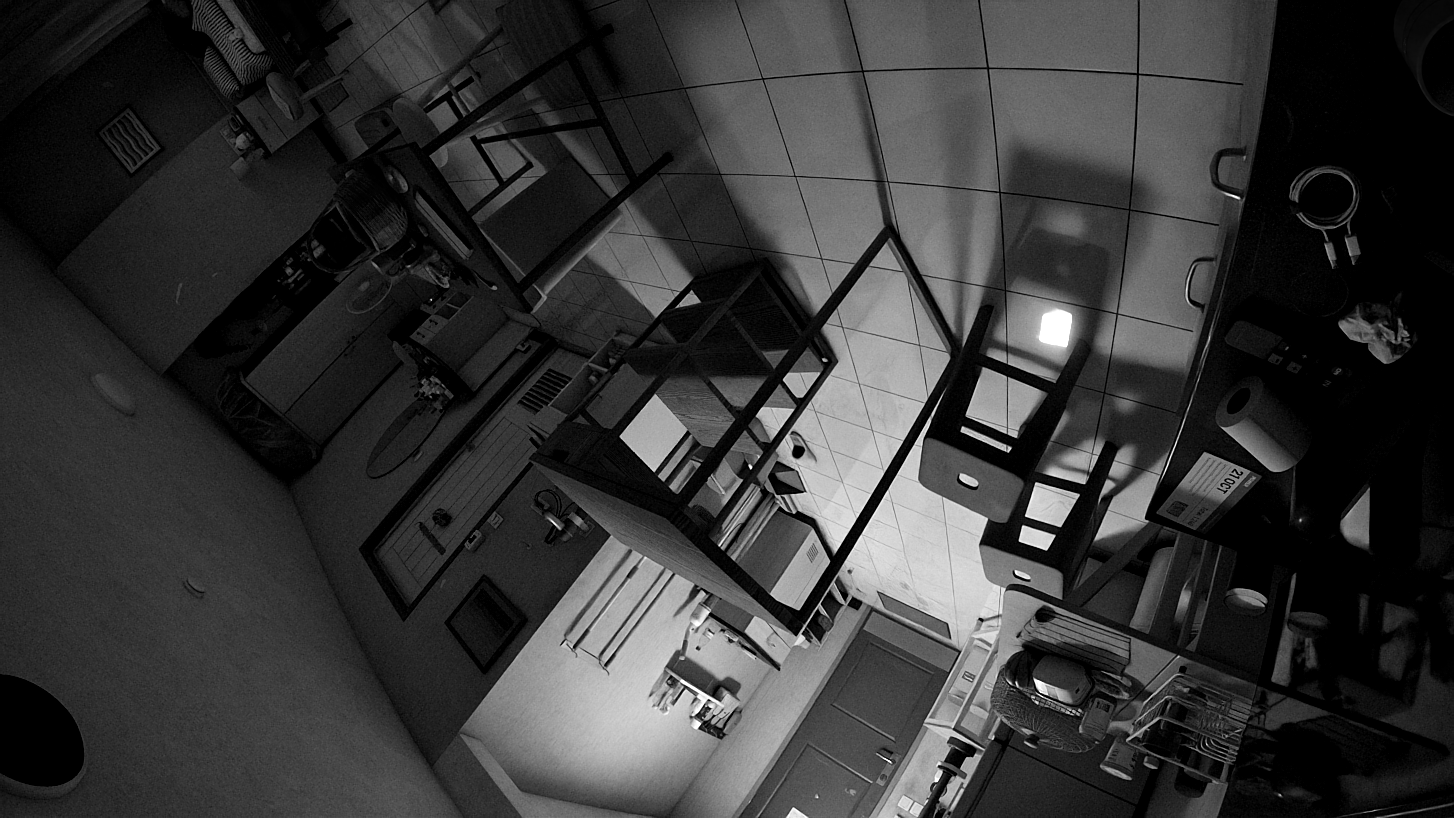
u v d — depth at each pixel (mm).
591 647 2843
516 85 1358
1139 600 1724
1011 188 1215
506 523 3055
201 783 1021
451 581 2903
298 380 4127
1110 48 854
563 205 2145
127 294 3013
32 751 588
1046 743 1347
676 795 3951
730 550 3542
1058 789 1590
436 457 3703
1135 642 912
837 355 2168
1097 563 2041
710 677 3846
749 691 4370
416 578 3139
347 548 3408
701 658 3689
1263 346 547
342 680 2260
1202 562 1098
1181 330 1184
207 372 3845
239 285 3699
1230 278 537
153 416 2692
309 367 4180
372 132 2667
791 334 2123
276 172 3691
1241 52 709
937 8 994
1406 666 313
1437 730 240
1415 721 271
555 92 1771
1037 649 1217
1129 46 829
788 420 2059
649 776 3590
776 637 3722
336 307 4248
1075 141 1035
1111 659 1021
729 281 2097
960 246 1437
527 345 4143
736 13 1264
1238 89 755
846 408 2426
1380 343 422
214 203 3378
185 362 3678
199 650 1495
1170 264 1089
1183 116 856
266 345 4081
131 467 2001
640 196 2122
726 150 1671
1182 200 972
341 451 4275
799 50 1257
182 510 2193
